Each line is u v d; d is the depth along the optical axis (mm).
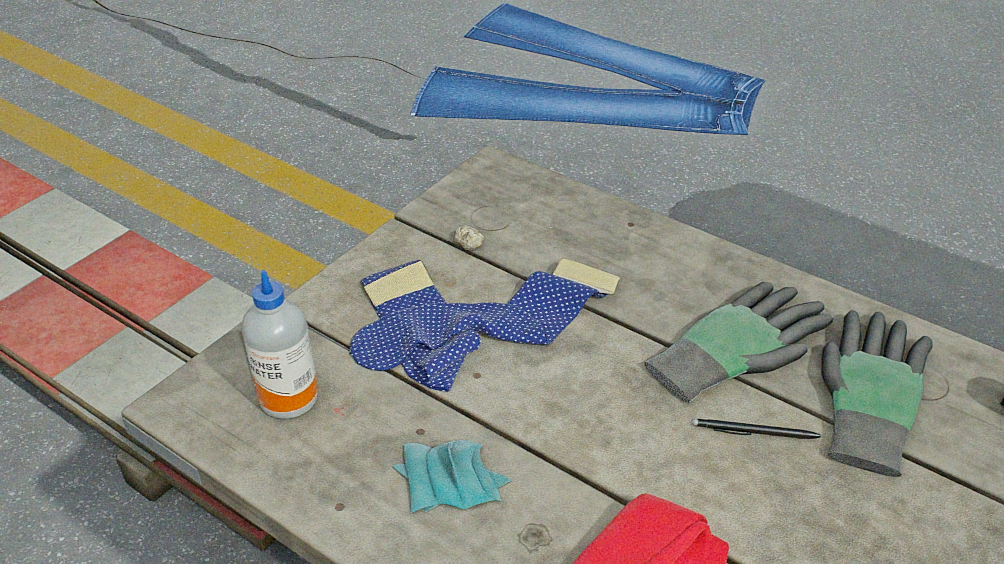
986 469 1046
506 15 3644
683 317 1225
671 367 1134
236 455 1057
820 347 1186
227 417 1098
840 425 1070
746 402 1119
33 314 2157
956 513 1004
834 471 1044
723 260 1311
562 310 1228
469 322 1178
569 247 1331
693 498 1017
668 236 1350
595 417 1101
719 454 1061
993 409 1111
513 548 970
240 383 1138
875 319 1193
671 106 3151
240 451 1061
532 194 1424
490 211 1392
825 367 1131
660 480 1034
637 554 924
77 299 2195
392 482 1031
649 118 3095
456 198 1415
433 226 1365
